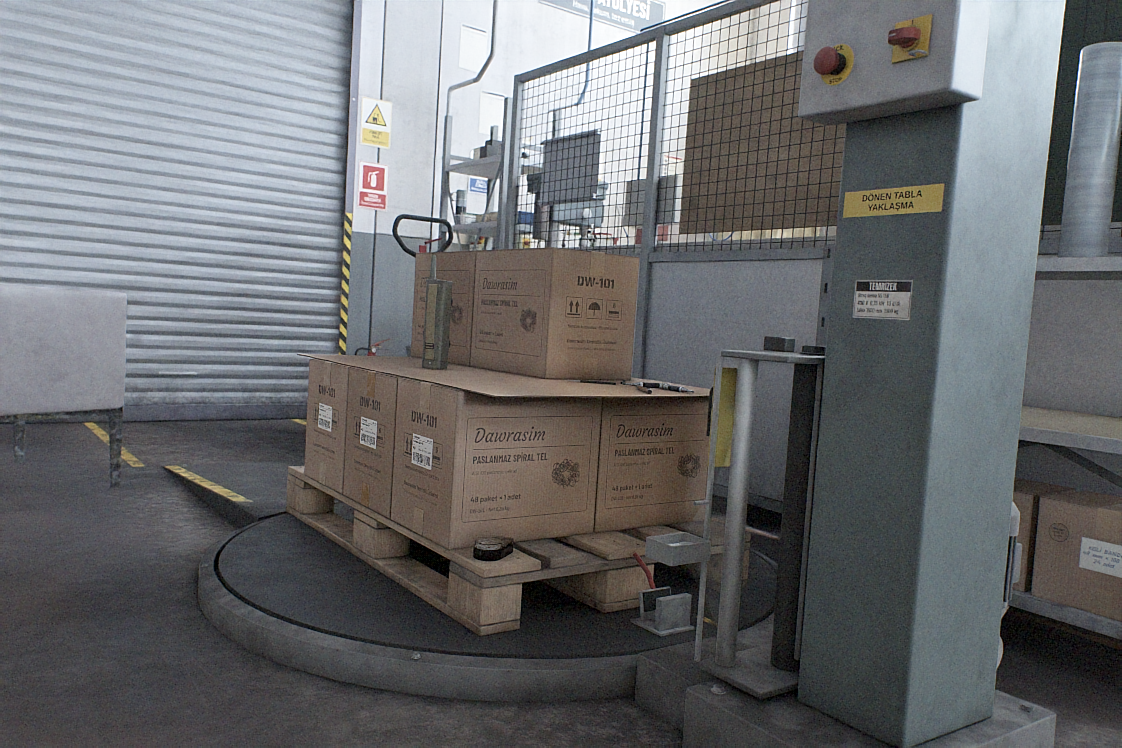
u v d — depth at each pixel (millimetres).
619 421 2178
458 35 5994
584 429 2118
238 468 3729
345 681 1744
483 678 1697
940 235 1300
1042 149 1416
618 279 2460
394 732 1552
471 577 1851
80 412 3182
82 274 4773
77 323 3126
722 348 3494
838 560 1435
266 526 2592
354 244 5700
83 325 3145
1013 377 1431
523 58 6304
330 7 5455
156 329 5005
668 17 7042
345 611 1923
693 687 1530
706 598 2177
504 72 6225
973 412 1372
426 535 2016
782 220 3293
